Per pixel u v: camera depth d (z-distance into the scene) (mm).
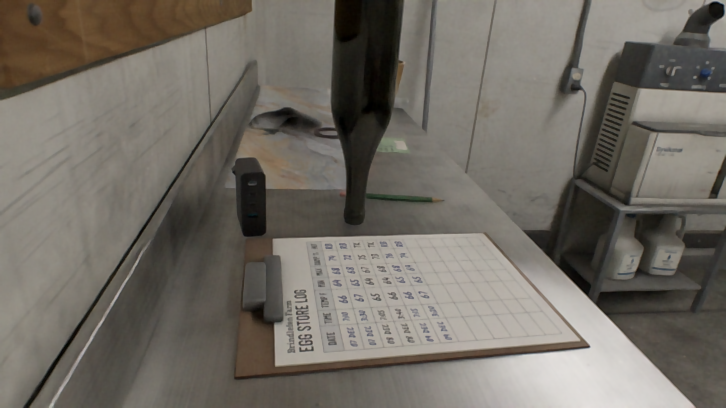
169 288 448
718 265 1987
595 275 1937
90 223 312
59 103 269
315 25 1706
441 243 583
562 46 1874
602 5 1831
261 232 574
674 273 2109
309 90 1511
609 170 1937
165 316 421
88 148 308
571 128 2029
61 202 272
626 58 1845
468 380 376
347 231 604
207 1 654
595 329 452
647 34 1906
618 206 1812
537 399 363
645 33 1903
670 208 1836
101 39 295
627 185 1832
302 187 730
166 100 496
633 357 418
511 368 393
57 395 237
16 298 229
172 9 466
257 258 519
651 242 2075
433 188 774
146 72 427
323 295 461
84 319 305
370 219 644
